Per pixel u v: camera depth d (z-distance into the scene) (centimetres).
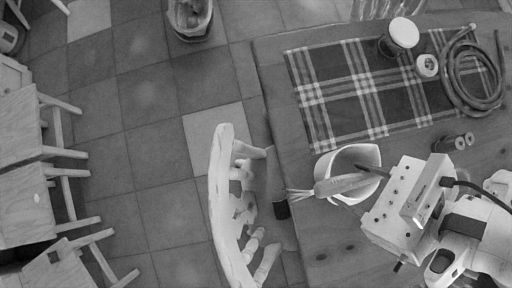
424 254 34.1
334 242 68.3
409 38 64.1
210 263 140.8
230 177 71.6
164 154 147.5
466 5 158.1
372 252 67.9
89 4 159.1
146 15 157.3
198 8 150.9
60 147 123.3
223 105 150.4
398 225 34.8
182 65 153.0
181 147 147.8
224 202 64.0
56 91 152.3
